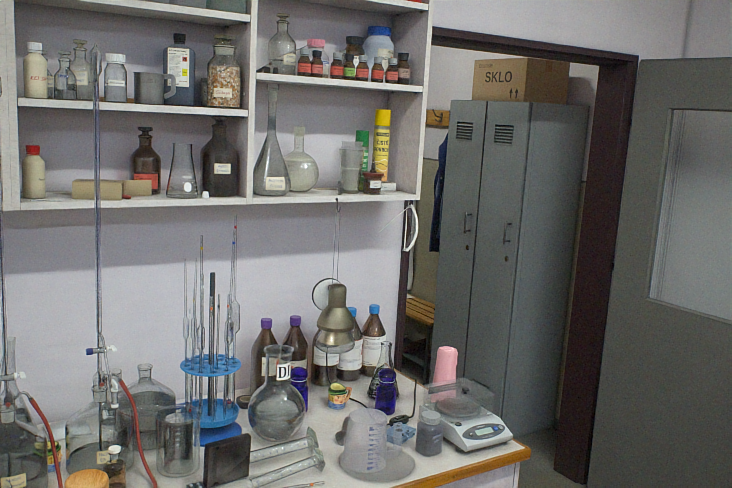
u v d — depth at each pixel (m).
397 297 2.584
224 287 2.205
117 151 1.956
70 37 1.840
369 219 2.454
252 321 2.280
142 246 2.043
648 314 3.016
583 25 2.843
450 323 4.054
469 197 3.860
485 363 3.818
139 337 2.087
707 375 2.814
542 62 3.577
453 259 4.003
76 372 2.007
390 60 2.179
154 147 2.009
